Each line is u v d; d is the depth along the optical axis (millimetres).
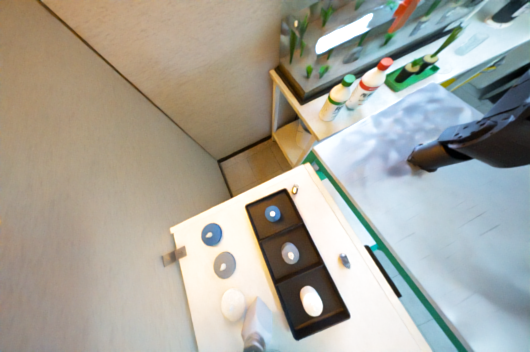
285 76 654
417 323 849
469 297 220
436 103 320
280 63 636
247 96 789
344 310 257
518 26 557
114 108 374
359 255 284
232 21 471
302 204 330
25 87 215
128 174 322
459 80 838
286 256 274
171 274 310
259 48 586
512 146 169
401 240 255
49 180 194
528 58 977
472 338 207
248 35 527
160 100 602
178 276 325
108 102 363
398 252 250
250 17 482
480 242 237
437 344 811
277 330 269
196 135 895
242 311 275
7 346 123
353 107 547
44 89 239
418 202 268
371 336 247
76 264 183
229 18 461
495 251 231
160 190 400
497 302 214
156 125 546
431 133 302
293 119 1250
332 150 324
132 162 349
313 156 354
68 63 304
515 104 179
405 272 256
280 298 269
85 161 248
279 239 312
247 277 302
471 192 260
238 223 339
